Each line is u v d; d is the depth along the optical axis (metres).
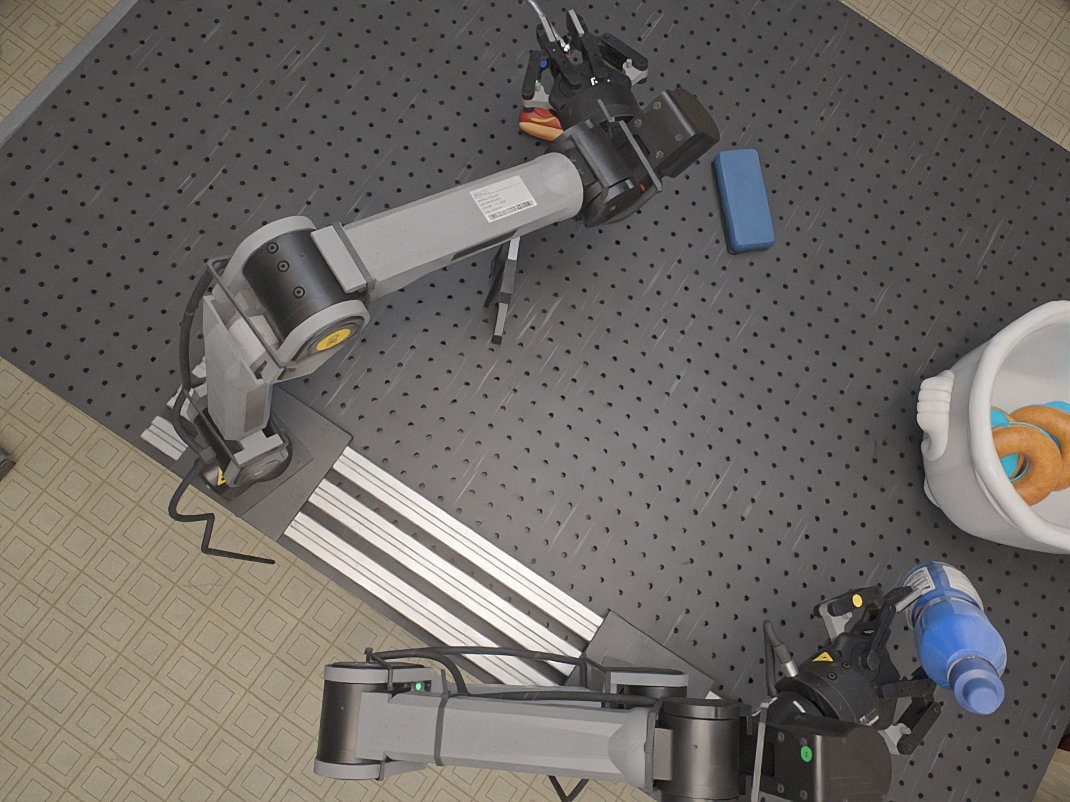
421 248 0.666
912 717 0.795
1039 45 2.116
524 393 1.084
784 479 1.100
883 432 1.126
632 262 1.134
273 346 0.663
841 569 1.085
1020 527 0.905
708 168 1.172
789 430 1.113
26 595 1.630
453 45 1.166
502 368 1.087
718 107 1.192
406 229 0.667
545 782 1.666
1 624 1.616
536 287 1.113
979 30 2.105
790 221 1.170
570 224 1.135
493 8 1.183
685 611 1.066
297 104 1.125
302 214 1.098
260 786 1.610
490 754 0.688
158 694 1.622
